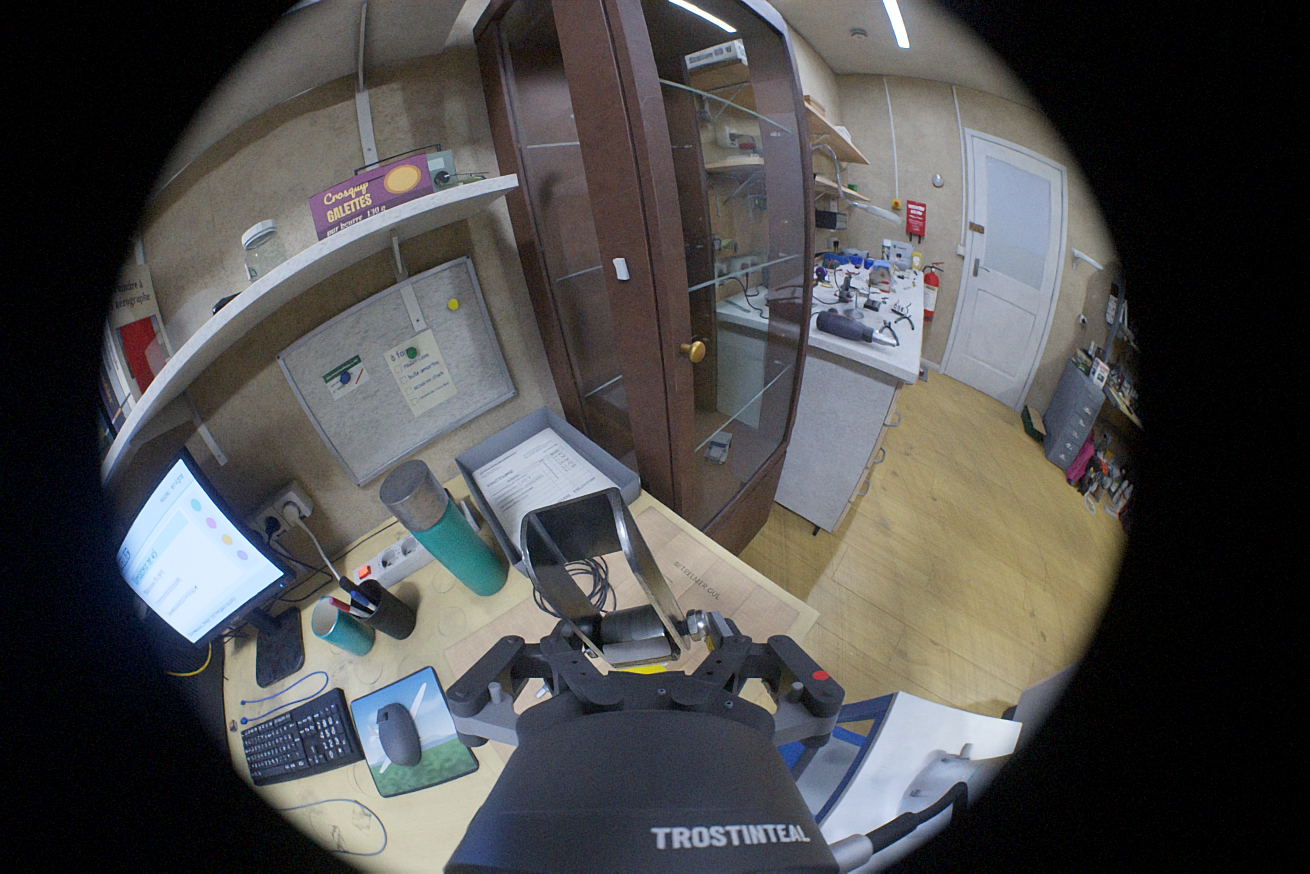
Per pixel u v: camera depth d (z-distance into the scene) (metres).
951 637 0.525
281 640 0.269
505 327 0.628
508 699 0.080
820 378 0.820
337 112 0.204
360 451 0.491
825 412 0.855
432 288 0.487
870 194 1.585
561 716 0.068
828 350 0.710
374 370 0.467
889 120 1.034
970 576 0.657
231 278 0.204
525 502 0.565
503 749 0.220
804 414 0.925
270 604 0.327
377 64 0.183
